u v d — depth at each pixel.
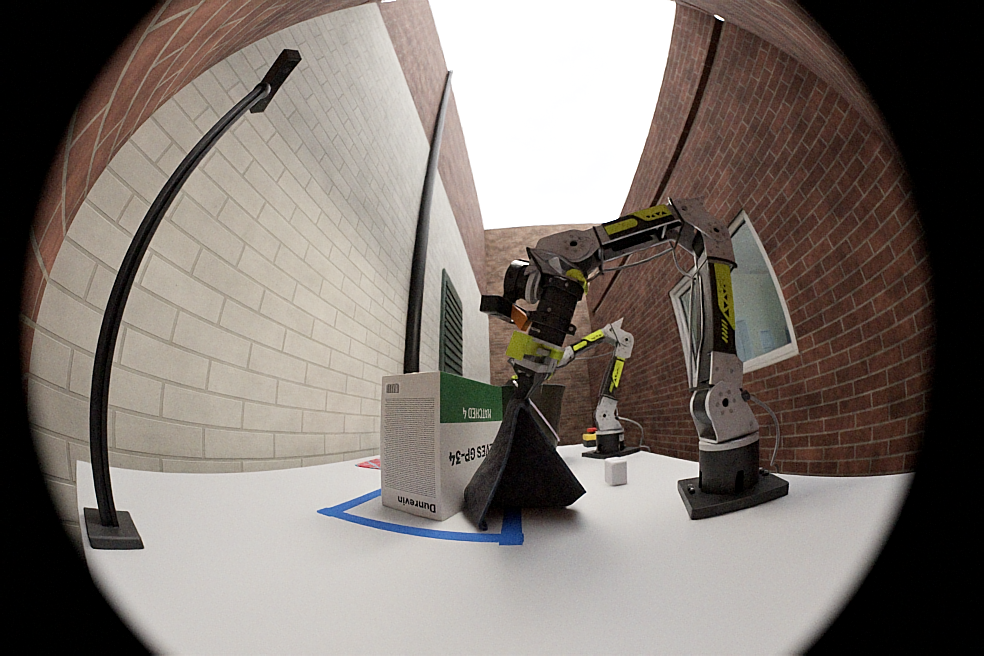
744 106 0.607
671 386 2.202
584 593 0.123
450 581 0.158
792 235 0.646
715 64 0.632
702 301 0.311
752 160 0.766
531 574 0.165
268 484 0.325
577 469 0.598
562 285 0.355
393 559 0.188
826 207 0.350
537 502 0.344
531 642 0.079
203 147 0.130
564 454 0.873
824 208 0.366
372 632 0.081
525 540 0.239
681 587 0.089
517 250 6.920
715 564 0.093
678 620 0.058
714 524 0.153
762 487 0.150
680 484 0.279
